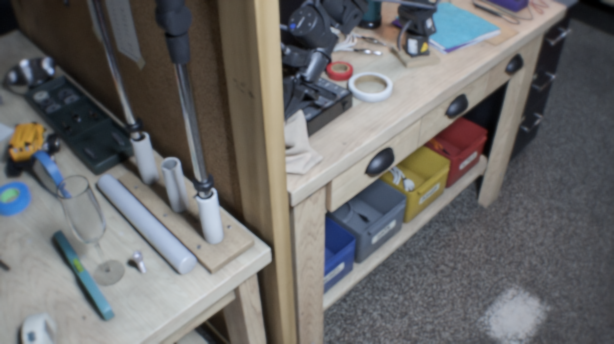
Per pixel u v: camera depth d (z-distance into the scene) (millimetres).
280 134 847
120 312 885
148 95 1116
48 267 953
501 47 1415
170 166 992
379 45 1415
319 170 1055
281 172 899
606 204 2166
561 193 2219
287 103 1086
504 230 2072
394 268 1947
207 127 978
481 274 1918
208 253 958
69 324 864
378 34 1461
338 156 1085
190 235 989
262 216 974
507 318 1776
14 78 1416
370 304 1834
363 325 1773
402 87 1267
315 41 1031
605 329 1723
